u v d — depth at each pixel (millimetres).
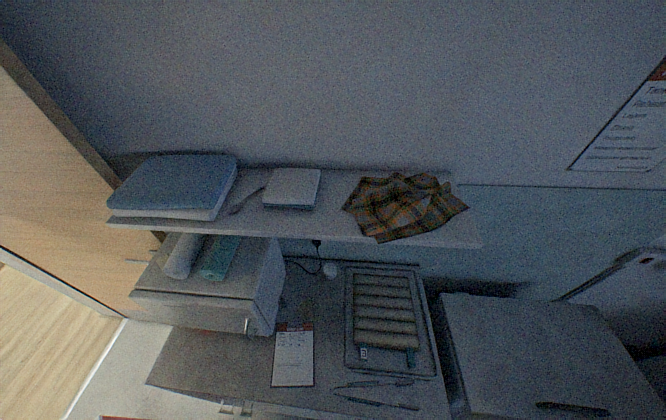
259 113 681
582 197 752
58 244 1096
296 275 1137
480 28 490
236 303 714
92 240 1029
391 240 580
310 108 653
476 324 958
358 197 689
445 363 970
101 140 820
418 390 810
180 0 514
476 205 827
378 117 650
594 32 474
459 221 609
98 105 723
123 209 656
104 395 1609
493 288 1214
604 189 722
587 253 940
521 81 550
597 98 557
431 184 683
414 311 985
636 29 464
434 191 637
